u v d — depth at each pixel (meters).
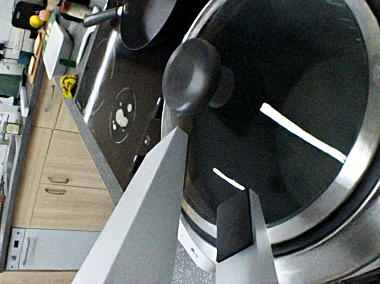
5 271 2.554
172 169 0.110
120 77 0.747
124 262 0.075
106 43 0.848
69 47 1.147
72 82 1.057
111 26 0.832
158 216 0.092
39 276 2.724
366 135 0.121
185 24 0.536
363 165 0.123
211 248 0.227
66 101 1.140
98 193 2.427
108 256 0.079
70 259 2.731
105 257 0.080
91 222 2.570
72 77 1.065
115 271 0.072
